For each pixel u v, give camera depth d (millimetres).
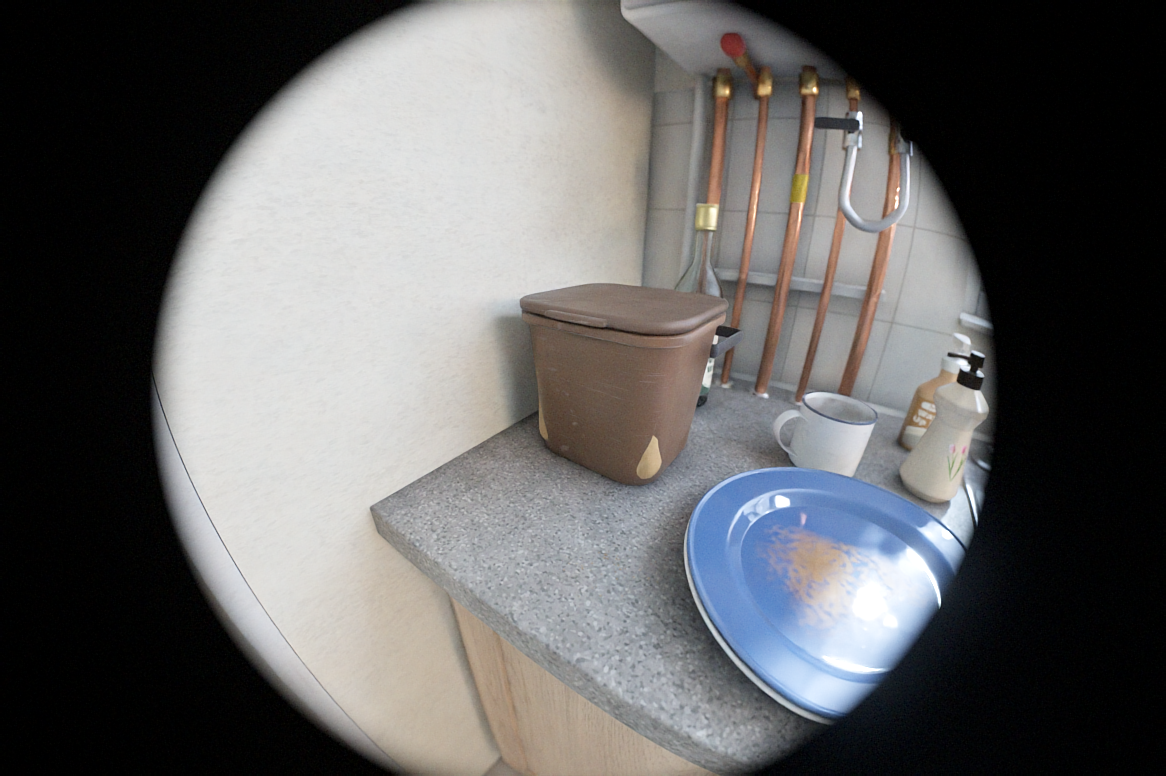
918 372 526
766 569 281
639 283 754
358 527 361
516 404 524
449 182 350
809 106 445
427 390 394
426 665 496
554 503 378
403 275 338
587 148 508
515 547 325
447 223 361
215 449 240
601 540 334
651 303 375
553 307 359
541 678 388
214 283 216
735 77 518
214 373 230
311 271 271
